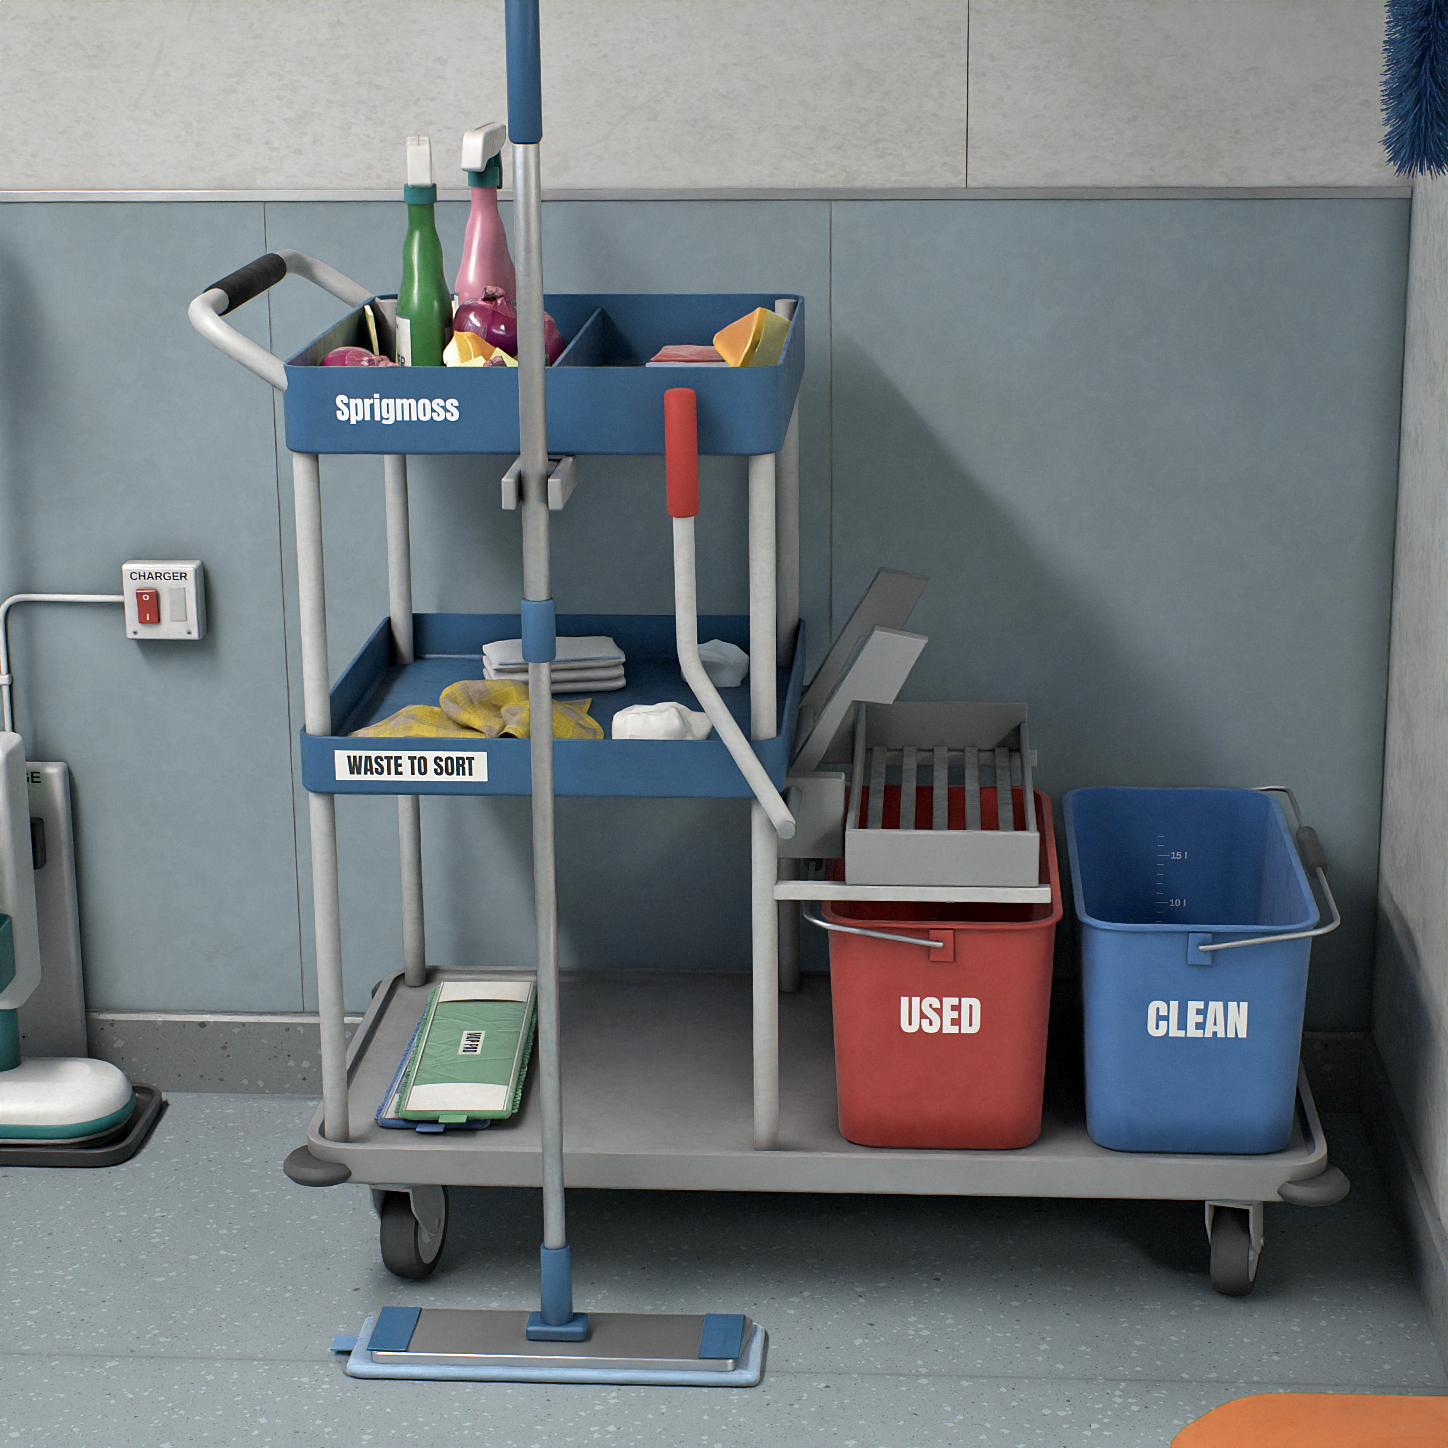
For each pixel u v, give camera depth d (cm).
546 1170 302.1
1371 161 337.8
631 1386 301.8
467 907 368.0
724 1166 309.3
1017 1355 307.3
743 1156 308.9
